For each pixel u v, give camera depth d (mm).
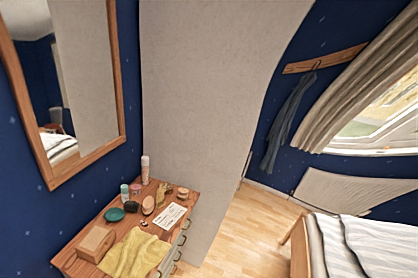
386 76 1130
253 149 2158
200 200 1177
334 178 1600
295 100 1395
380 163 1427
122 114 833
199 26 523
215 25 501
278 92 1495
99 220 978
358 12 1121
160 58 695
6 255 627
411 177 1415
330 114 1325
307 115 1408
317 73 1290
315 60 1253
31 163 578
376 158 1418
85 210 942
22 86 403
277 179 2182
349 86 1196
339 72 1247
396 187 1436
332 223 1138
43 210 708
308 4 411
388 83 1167
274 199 2252
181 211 977
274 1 428
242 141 772
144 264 771
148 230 904
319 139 1452
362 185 1515
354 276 830
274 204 2180
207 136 870
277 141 1740
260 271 1553
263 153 2096
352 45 1176
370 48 1105
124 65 705
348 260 904
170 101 847
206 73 642
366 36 1147
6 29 307
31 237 705
